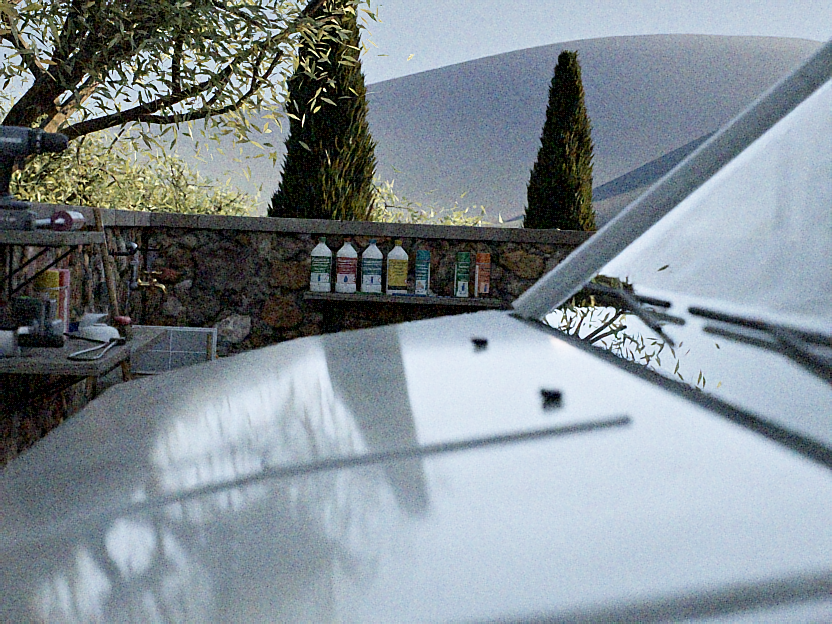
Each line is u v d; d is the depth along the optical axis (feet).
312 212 76.368
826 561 2.214
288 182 77.405
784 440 3.544
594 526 2.659
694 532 2.509
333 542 2.835
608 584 2.258
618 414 3.790
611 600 2.170
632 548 2.459
